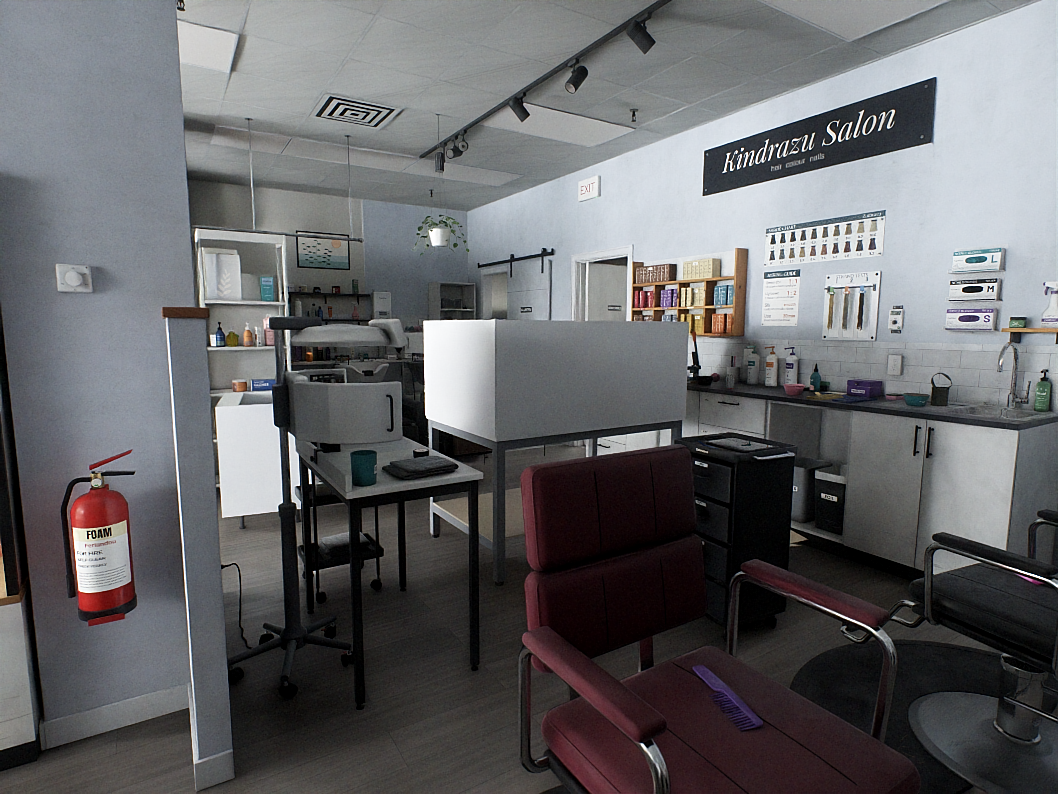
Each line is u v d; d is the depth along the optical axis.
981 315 3.228
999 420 2.755
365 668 2.334
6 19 1.664
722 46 3.481
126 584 1.837
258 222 7.110
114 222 1.842
